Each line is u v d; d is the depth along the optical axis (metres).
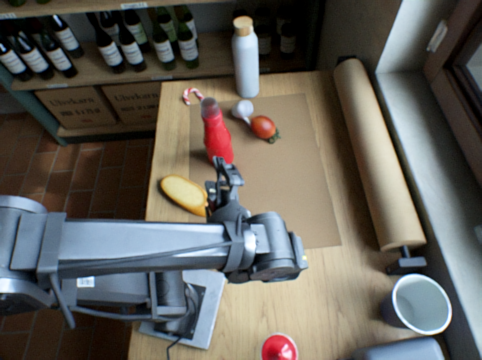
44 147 1.939
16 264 0.244
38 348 1.370
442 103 0.679
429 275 0.614
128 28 1.461
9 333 1.410
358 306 0.606
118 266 0.285
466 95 0.628
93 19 1.279
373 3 0.789
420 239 0.573
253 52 0.768
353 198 0.723
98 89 1.648
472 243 0.568
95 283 0.371
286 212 0.713
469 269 0.546
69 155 1.898
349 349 0.571
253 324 0.599
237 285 0.637
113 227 0.295
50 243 0.257
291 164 0.778
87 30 1.597
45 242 0.256
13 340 1.392
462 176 0.638
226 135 0.686
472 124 0.593
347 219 0.698
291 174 0.763
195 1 1.185
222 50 1.559
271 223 0.379
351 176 0.752
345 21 1.019
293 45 1.435
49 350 1.364
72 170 1.844
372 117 0.717
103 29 1.454
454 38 0.625
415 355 0.468
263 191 0.743
